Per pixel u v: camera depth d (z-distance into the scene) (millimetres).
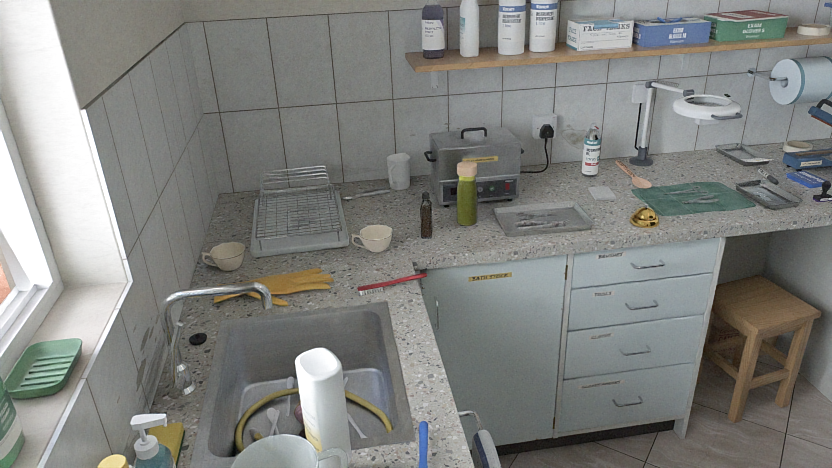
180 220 1689
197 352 1453
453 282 1890
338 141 2276
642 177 2296
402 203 2163
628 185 2234
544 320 2007
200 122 2087
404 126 2290
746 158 2419
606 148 2457
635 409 2249
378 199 2200
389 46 2157
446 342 1984
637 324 2077
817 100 2313
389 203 2167
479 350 2019
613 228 1940
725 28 2135
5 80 1061
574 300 1993
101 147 1161
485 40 2200
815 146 2521
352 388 1600
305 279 1709
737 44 2106
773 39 2154
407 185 2275
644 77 2353
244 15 2050
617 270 1968
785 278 2689
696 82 2395
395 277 1723
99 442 1018
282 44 2100
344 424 1029
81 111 1102
